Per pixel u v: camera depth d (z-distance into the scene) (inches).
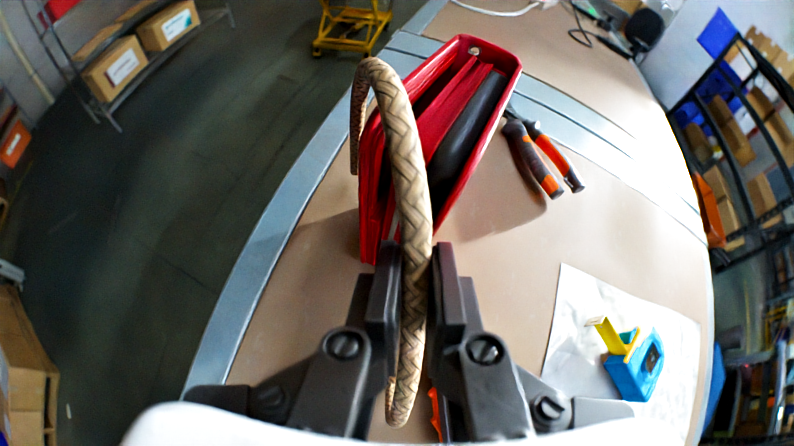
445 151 3.54
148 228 42.30
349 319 2.88
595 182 12.63
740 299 54.20
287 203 10.07
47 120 51.43
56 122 51.24
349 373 2.06
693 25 53.10
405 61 14.68
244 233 44.90
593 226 11.37
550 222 11.08
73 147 47.38
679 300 10.32
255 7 84.08
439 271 3.20
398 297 3.31
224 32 73.84
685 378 8.26
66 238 36.64
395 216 5.43
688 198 14.48
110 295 35.21
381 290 2.85
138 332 34.09
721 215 52.20
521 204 11.25
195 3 91.44
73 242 36.88
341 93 61.53
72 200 40.79
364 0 89.84
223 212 45.95
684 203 14.03
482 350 2.30
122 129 51.77
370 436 7.12
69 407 21.00
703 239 12.95
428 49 15.65
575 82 17.20
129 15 34.69
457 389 2.38
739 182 39.41
